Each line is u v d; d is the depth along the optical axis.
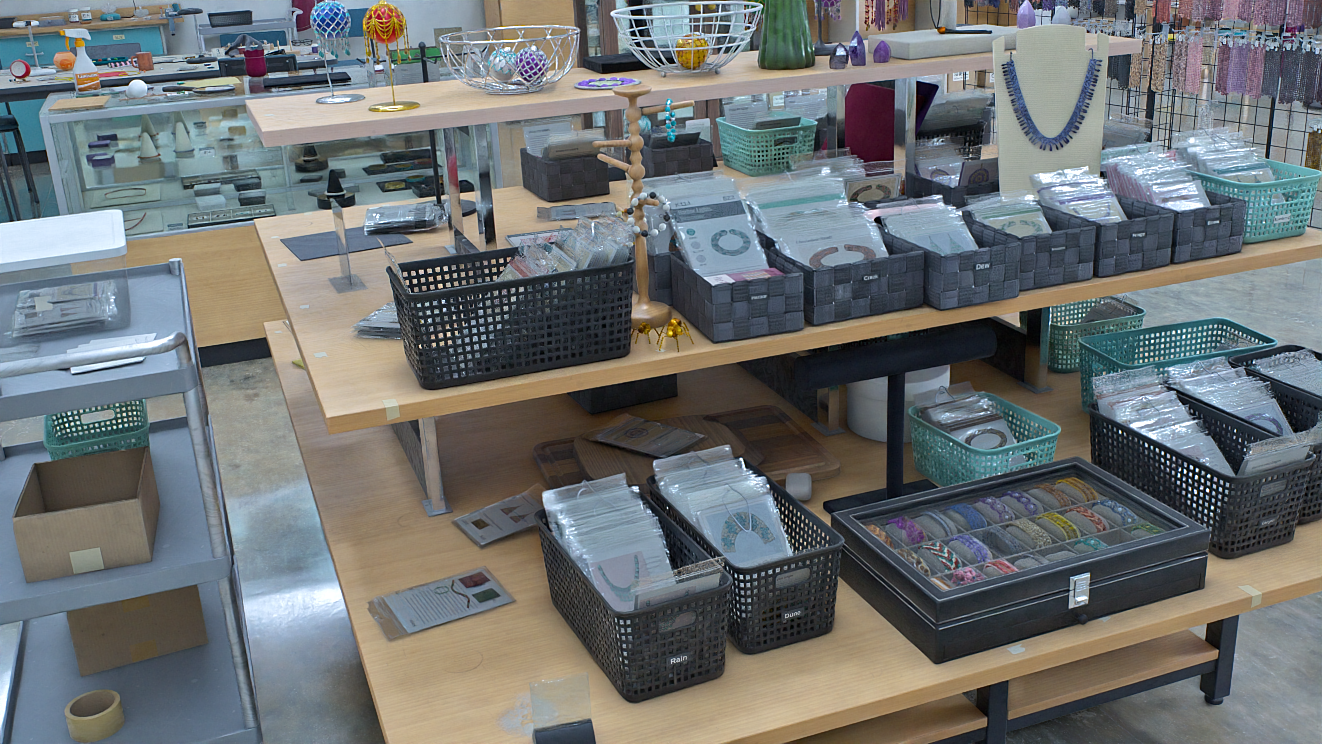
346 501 2.380
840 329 2.022
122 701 2.423
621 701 1.749
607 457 2.405
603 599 1.711
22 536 2.138
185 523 2.349
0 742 2.284
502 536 2.199
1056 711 2.345
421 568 2.126
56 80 6.851
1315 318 4.550
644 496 1.996
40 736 2.332
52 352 2.231
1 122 7.397
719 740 1.658
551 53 9.759
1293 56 5.203
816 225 2.165
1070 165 2.413
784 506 1.992
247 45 7.584
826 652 1.835
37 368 1.919
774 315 1.993
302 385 2.971
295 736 2.546
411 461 2.497
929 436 2.301
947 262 2.043
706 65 2.566
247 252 4.536
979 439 2.304
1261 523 2.013
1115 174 2.369
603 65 2.512
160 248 4.430
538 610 1.983
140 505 2.183
